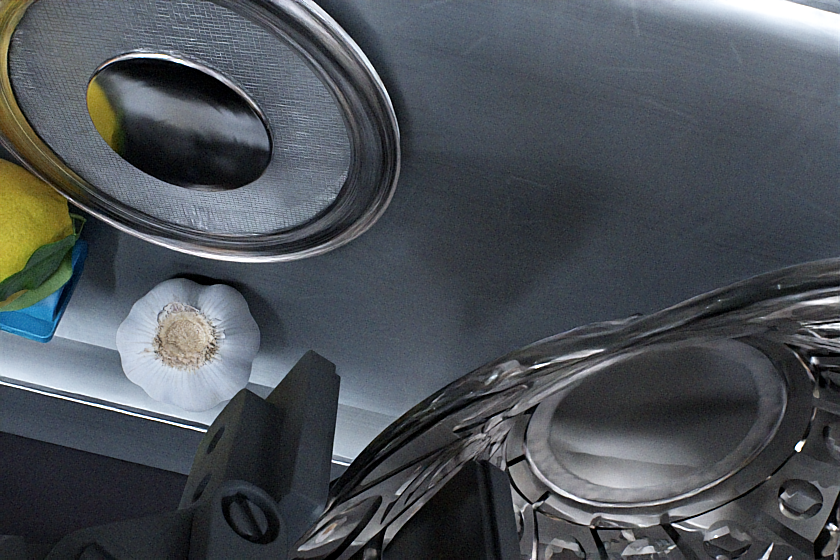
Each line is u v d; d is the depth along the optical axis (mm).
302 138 260
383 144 253
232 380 333
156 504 437
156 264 347
